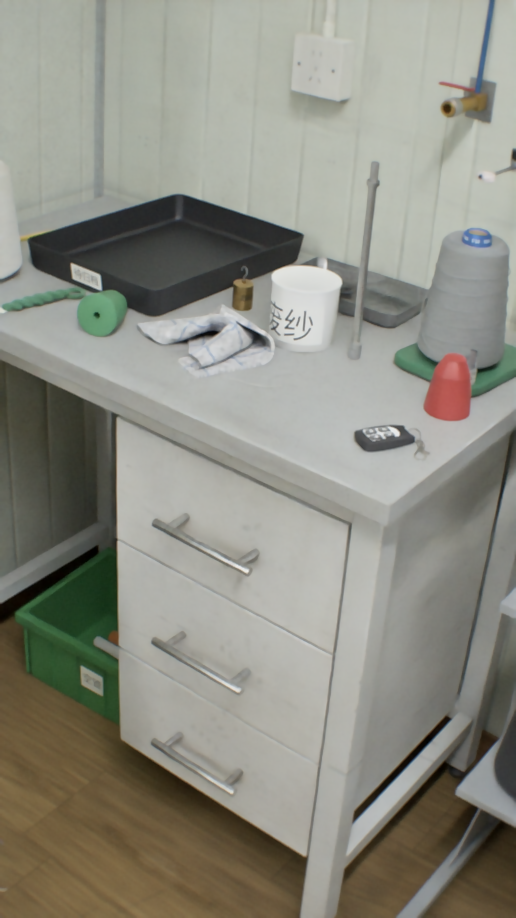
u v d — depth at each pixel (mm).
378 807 1645
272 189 1755
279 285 1420
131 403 1348
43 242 1648
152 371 1380
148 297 1494
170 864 1707
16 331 1453
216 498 1367
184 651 1525
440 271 1357
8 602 2192
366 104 1592
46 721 1956
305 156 1693
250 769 1538
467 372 1308
